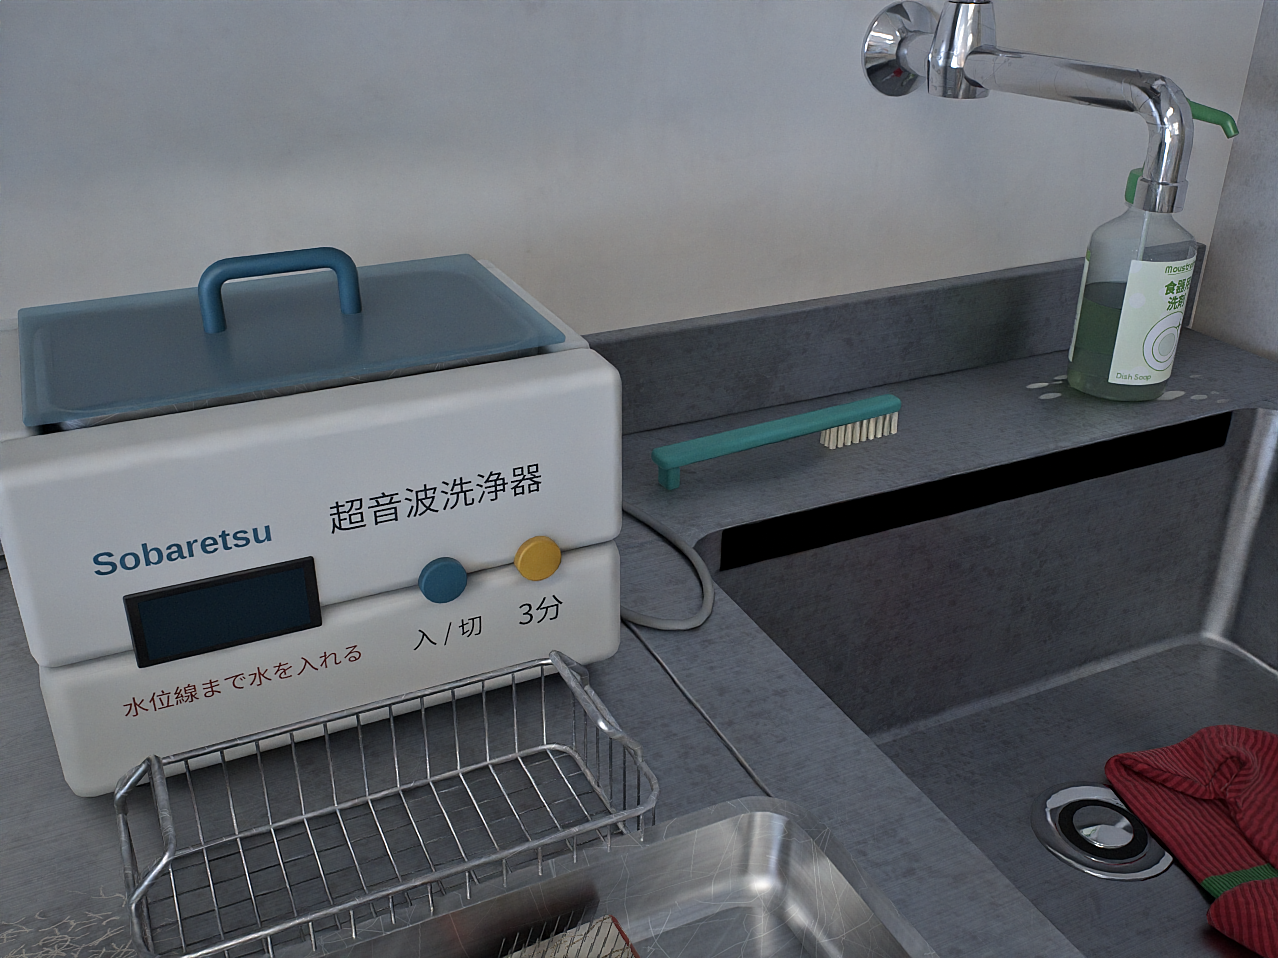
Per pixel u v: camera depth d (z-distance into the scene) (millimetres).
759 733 459
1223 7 776
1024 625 739
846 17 663
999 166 751
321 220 587
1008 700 754
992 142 741
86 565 375
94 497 367
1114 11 740
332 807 418
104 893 387
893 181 721
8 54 504
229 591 398
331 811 418
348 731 459
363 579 419
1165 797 668
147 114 535
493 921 352
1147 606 785
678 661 500
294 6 543
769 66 655
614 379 430
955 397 749
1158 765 677
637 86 628
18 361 432
